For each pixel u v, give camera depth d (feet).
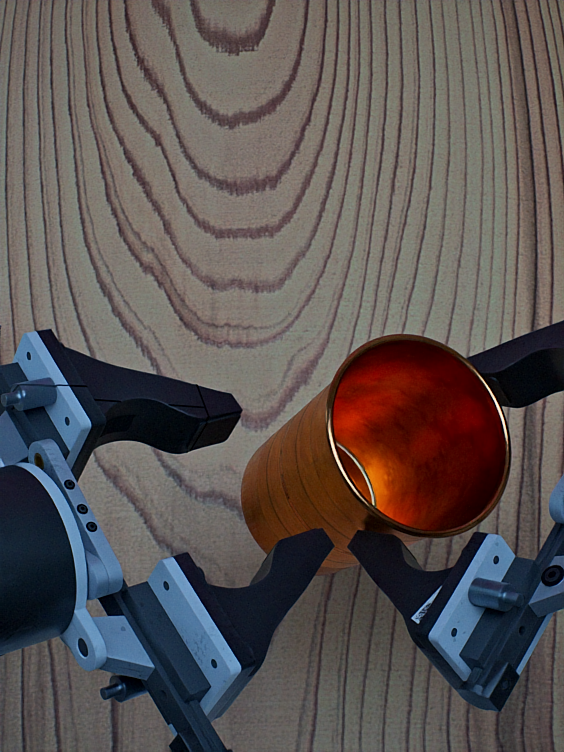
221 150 2.823
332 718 2.199
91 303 2.628
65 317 2.612
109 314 2.614
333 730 2.188
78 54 2.976
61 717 2.203
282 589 1.399
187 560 1.323
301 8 3.040
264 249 2.689
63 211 2.746
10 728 2.193
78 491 1.321
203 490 2.418
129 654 1.291
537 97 2.892
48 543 1.253
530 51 2.964
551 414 2.488
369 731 2.187
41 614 1.256
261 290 2.638
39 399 1.395
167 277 2.657
